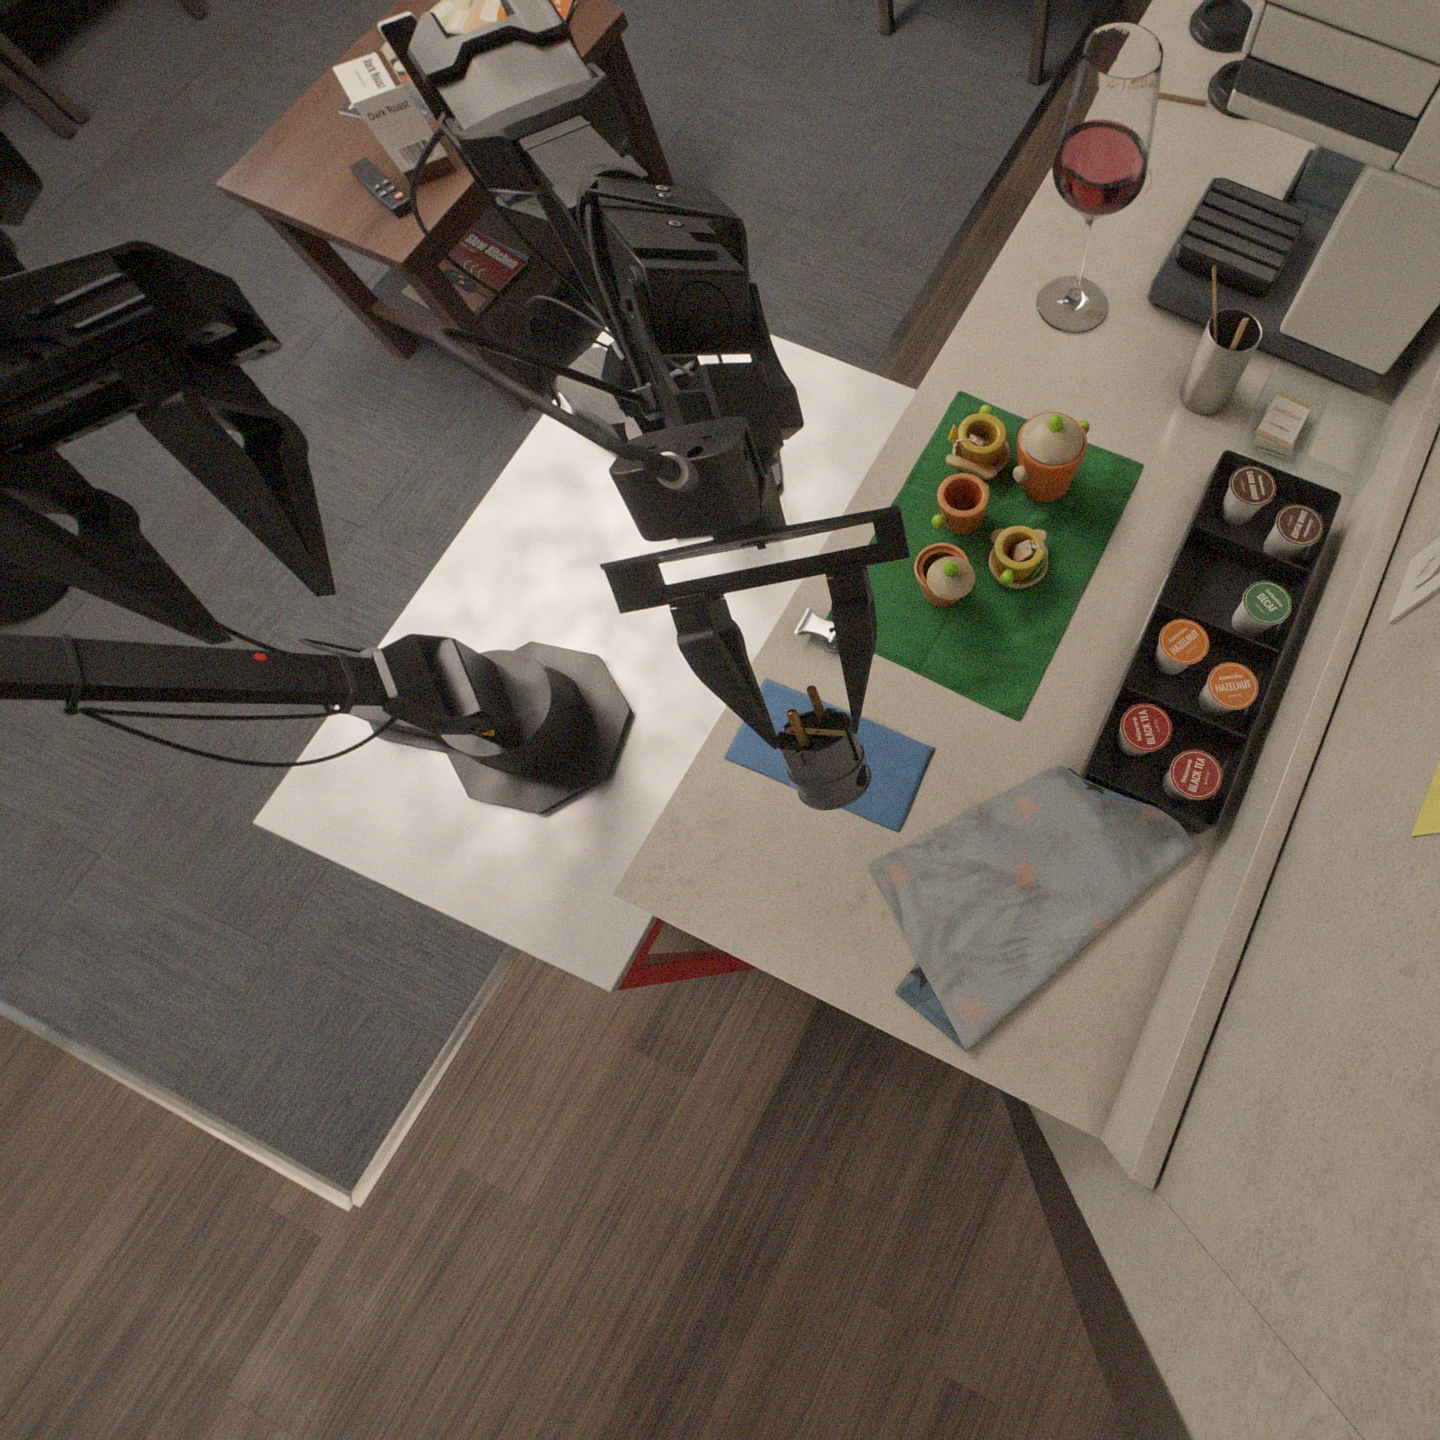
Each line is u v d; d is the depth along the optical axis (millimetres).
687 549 300
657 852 641
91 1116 1390
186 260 239
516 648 773
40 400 241
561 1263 1344
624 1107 1413
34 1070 1408
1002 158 2047
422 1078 1419
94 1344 1298
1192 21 906
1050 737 675
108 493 283
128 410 266
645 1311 1328
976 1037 598
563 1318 1323
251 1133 1388
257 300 1873
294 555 278
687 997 1466
